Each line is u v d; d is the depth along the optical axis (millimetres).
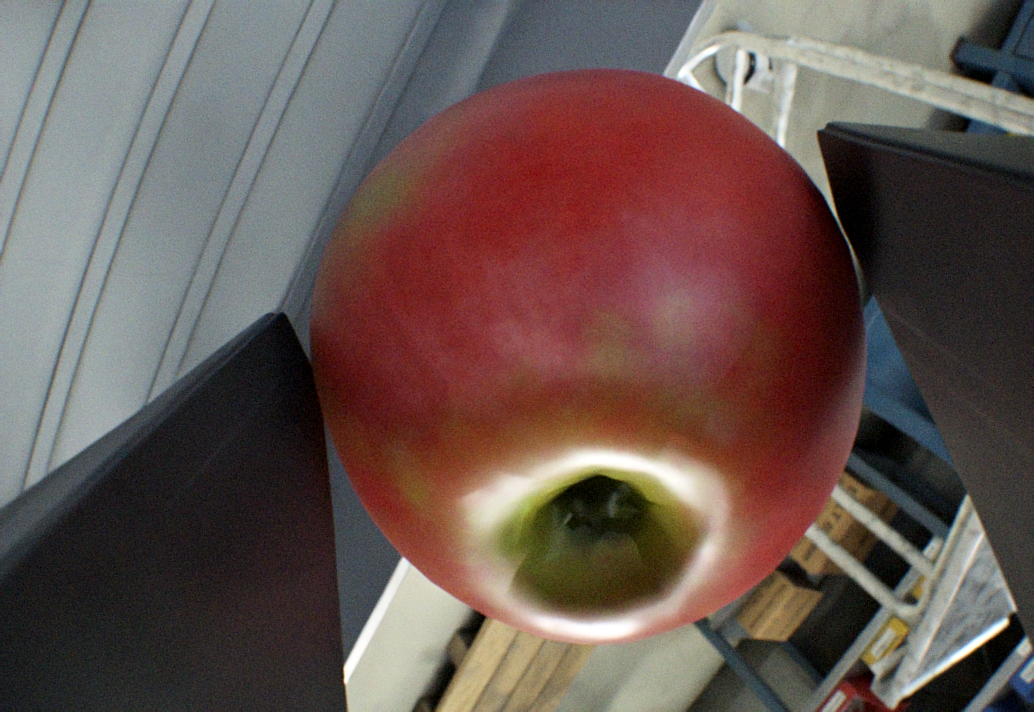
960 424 71
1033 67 1573
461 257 72
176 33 191
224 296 235
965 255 59
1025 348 54
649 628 84
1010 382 58
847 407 77
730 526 75
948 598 890
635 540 81
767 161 79
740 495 72
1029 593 65
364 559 225
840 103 1662
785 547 81
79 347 219
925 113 1807
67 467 66
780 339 70
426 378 72
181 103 202
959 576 869
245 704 69
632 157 73
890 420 1710
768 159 79
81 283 212
